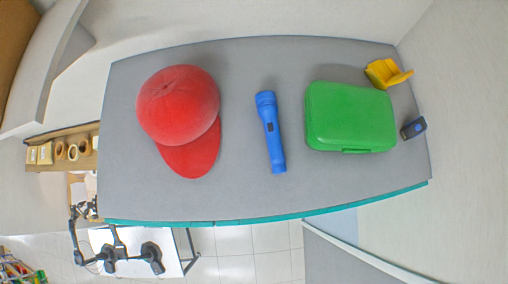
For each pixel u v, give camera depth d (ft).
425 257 1.261
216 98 1.331
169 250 4.592
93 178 4.502
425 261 1.243
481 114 0.724
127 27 1.254
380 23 1.368
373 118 1.170
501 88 0.476
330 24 1.473
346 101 1.197
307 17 1.407
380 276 2.023
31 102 0.508
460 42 0.780
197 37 1.563
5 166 2.159
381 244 2.150
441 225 1.140
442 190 1.195
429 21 1.050
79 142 2.745
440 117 1.213
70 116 2.485
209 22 1.409
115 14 1.085
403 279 1.484
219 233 6.713
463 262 0.728
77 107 2.277
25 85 0.536
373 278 2.188
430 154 1.382
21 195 2.581
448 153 1.136
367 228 2.578
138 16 1.182
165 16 1.257
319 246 4.852
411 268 1.435
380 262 2.040
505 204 0.434
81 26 1.032
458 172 1.005
